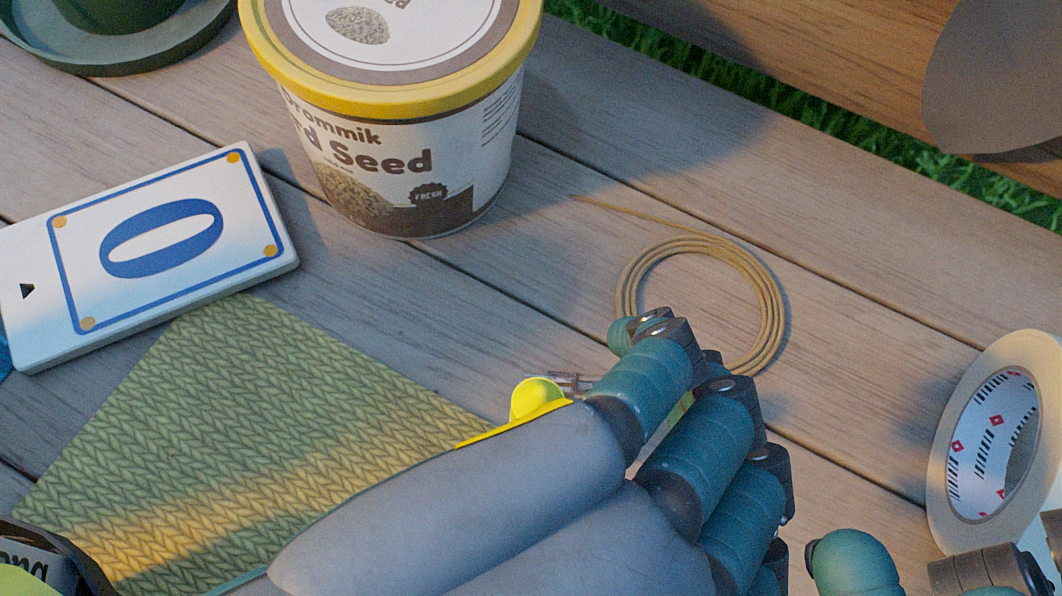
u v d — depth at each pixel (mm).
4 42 417
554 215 384
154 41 417
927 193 401
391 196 334
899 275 378
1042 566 255
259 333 343
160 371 333
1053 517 145
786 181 400
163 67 414
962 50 327
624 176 397
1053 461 251
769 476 185
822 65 404
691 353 170
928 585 313
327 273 363
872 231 389
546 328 356
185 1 431
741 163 404
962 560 150
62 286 342
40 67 410
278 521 308
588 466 133
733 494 176
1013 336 302
